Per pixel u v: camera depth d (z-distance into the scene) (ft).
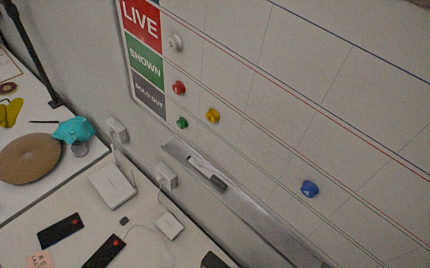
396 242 1.566
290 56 1.363
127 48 2.434
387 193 1.424
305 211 1.989
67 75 4.302
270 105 1.641
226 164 2.387
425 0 0.892
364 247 1.773
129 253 3.545
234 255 3.669
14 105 4.867
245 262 3.532
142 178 4.177
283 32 1.316
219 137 2.222
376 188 1.453
